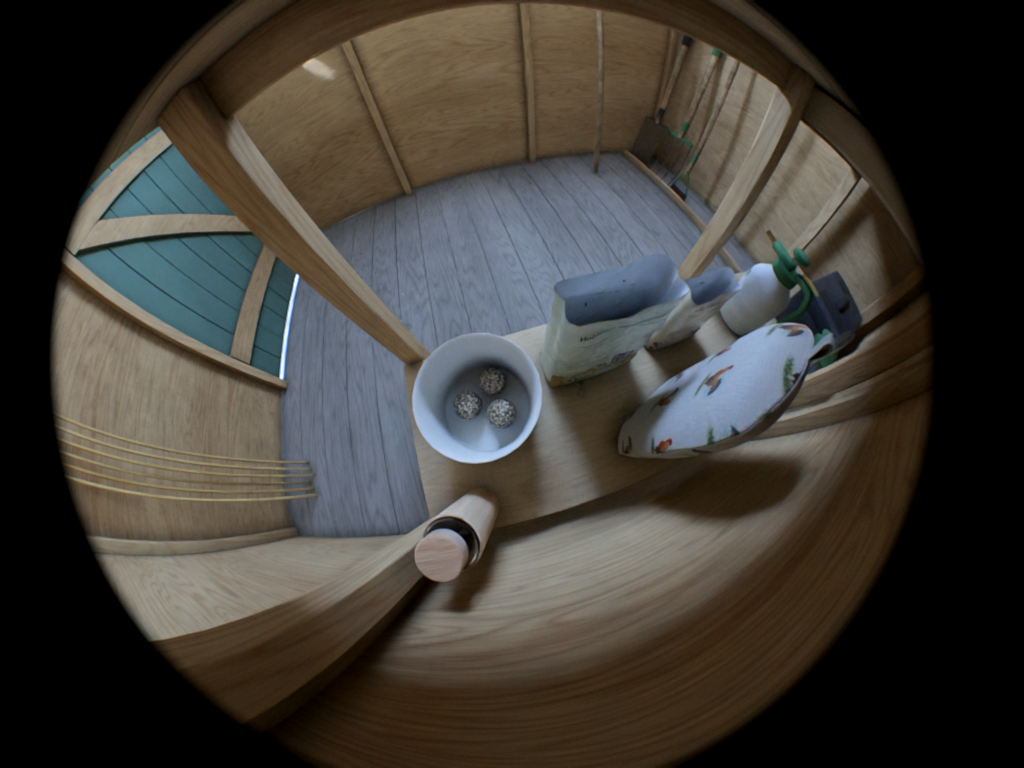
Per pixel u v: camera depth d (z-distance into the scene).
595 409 0.471
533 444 0.465
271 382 0.777
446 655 0.125
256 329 0.773
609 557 0.244
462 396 0.459
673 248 0.856
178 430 0.347
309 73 0.434
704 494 0.284
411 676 0.095
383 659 0.114
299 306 1.013
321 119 0.663
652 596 0.138
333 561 0.394
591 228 0.935
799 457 0.177
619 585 0.177
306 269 0.243
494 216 1.025
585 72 0.696
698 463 0.437
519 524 0.513
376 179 1.070
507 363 0.478
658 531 0.253
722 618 0.068
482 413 0.496
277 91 0.427
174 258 0.364
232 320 0.648
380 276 0.985
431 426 0.407
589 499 0.413
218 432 0.499
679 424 0.249
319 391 0.830
